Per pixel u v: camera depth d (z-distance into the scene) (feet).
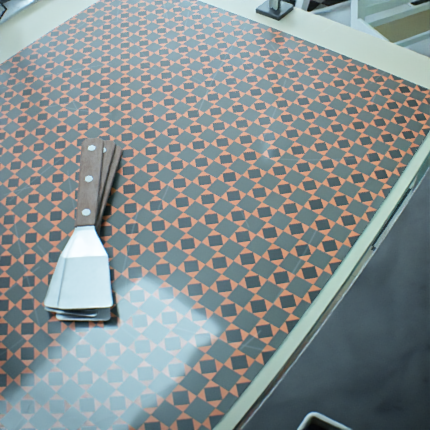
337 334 1.398
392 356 1.345
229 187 2.873
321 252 2.586
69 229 2.635
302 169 2.974
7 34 3.889
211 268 2.509
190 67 3.602
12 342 2.146
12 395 1.958
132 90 3.425
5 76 3.514
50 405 1.948
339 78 3.547
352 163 3.011
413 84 3.520
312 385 1.288
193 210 2.757
